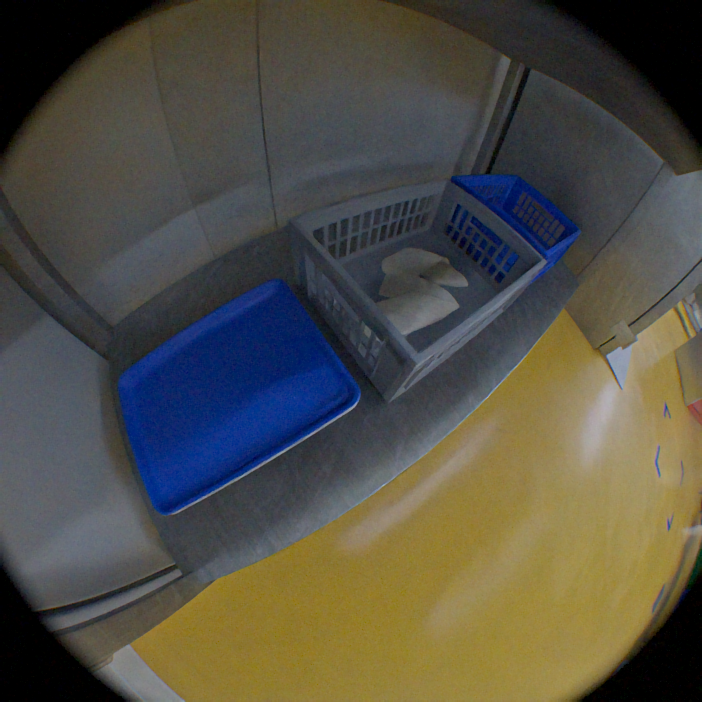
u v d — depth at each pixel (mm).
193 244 533
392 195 433
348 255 522
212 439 358
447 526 557
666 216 254
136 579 203
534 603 416
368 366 428
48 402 214
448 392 446
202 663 263
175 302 482
